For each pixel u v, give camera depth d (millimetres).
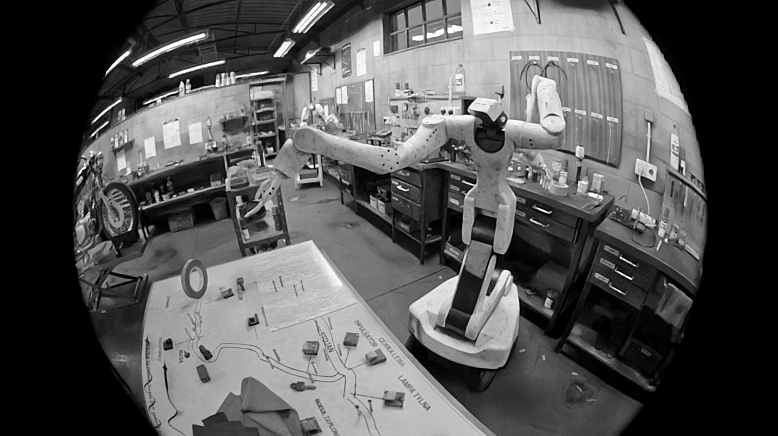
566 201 1212
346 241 2759
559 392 1033
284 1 3260
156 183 3042
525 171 1549
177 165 2725
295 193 4262
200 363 484
